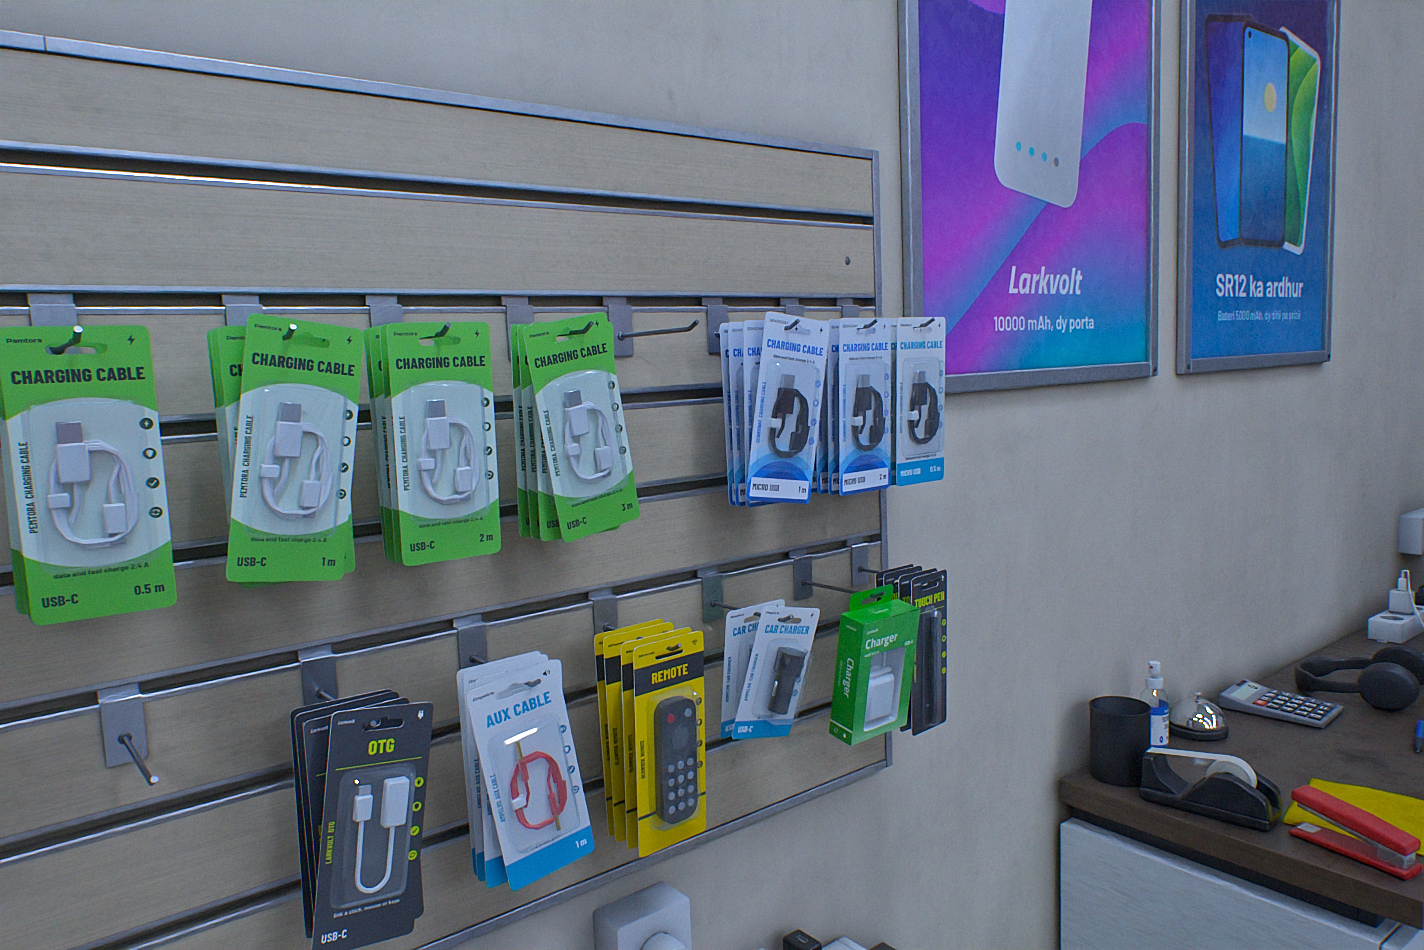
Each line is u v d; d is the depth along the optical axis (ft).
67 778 2.133
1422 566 7.451
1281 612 5.983
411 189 2.552
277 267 2.325
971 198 3.922
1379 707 5.206
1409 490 7.178
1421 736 4.779
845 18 3.473
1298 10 5.554
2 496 2.031
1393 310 6.765
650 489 3.070
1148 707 4.515
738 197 3.150
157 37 2.203
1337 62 5.854
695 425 3.105
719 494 3.181
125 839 2.209
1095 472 4.635
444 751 2.661
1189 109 4.852
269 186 2.301
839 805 3.715
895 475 3.291
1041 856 4.567
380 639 2.579
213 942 2.335
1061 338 4.359
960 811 4.172
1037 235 4.203
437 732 2.693
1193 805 4.144
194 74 2.194
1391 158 6.570
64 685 2.119
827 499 3.480
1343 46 5.999
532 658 2.576
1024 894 4.503
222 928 2.346
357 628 2.496
